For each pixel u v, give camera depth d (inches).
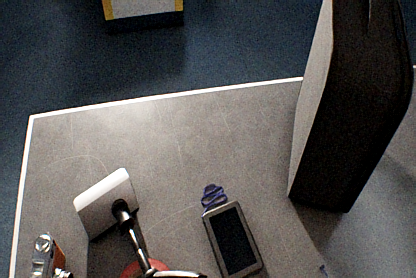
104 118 29.71
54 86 77.09
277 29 89.89
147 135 28.95
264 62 83.19
